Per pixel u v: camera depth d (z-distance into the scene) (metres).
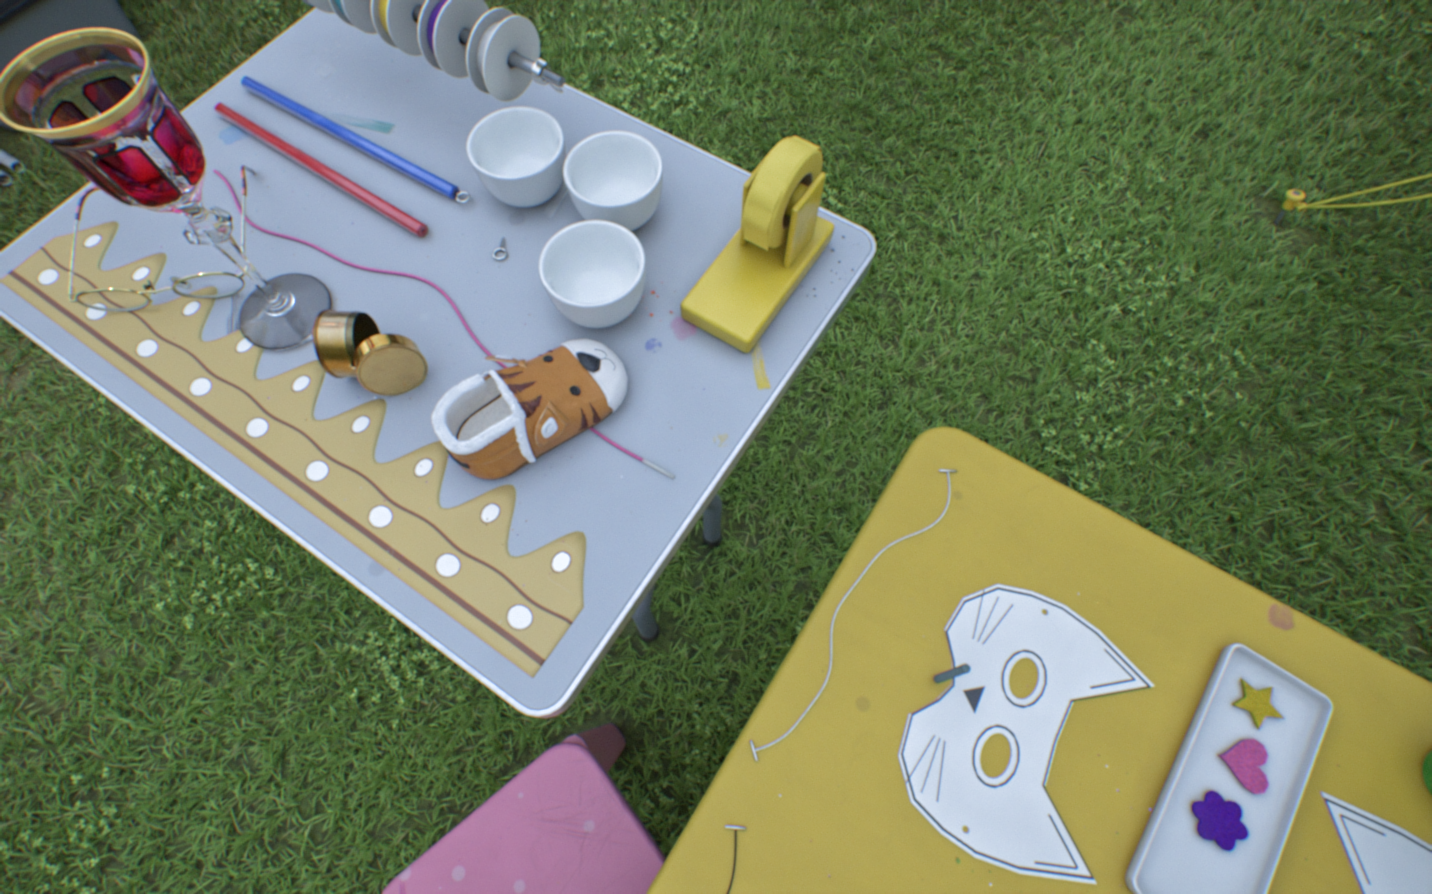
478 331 0.562
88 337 0.566
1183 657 0.567
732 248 0.564
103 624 1.080
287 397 0.541
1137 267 1.325
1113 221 1.363
